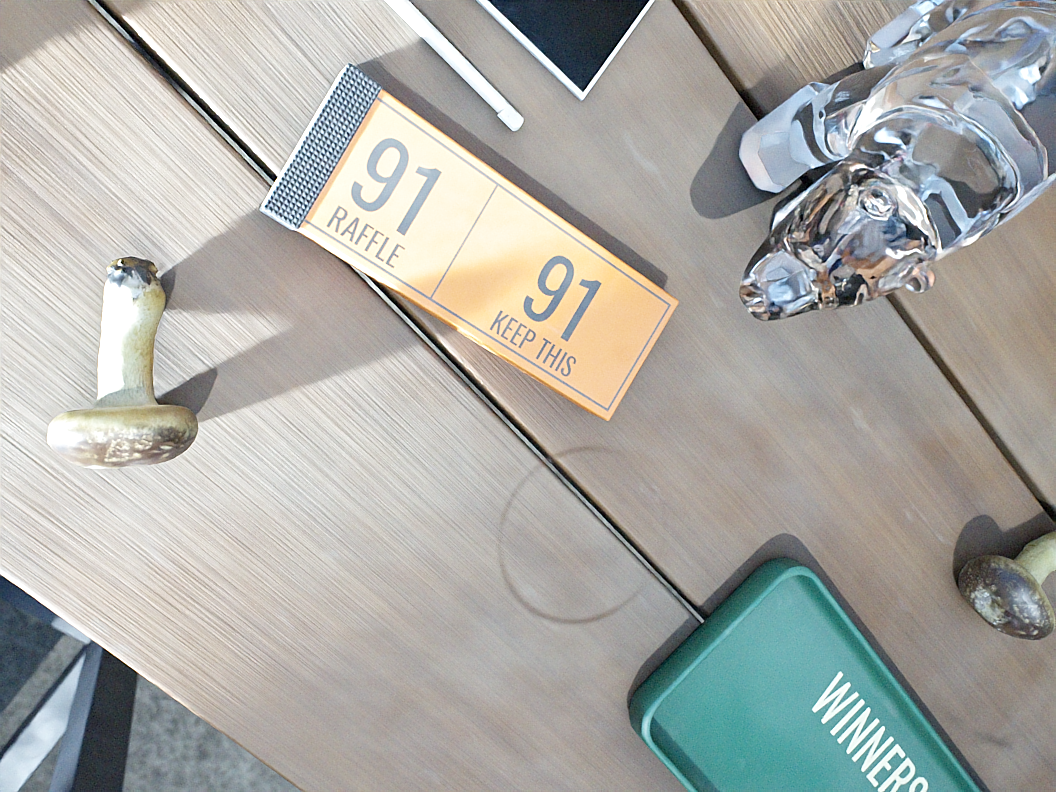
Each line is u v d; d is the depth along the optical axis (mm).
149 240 277
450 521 321
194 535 295
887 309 365
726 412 350
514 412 323
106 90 267
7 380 271
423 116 296
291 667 312
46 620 792
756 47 329
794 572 352
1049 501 409
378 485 311
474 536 325
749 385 351
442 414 314
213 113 279
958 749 415
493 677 336
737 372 349
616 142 318
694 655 347
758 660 368
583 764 354
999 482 398
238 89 278
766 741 375
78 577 286
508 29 299
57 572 284
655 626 355
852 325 361
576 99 311
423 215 285
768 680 371
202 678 303
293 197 272
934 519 390
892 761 398
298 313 294
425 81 295
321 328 297
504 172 307
